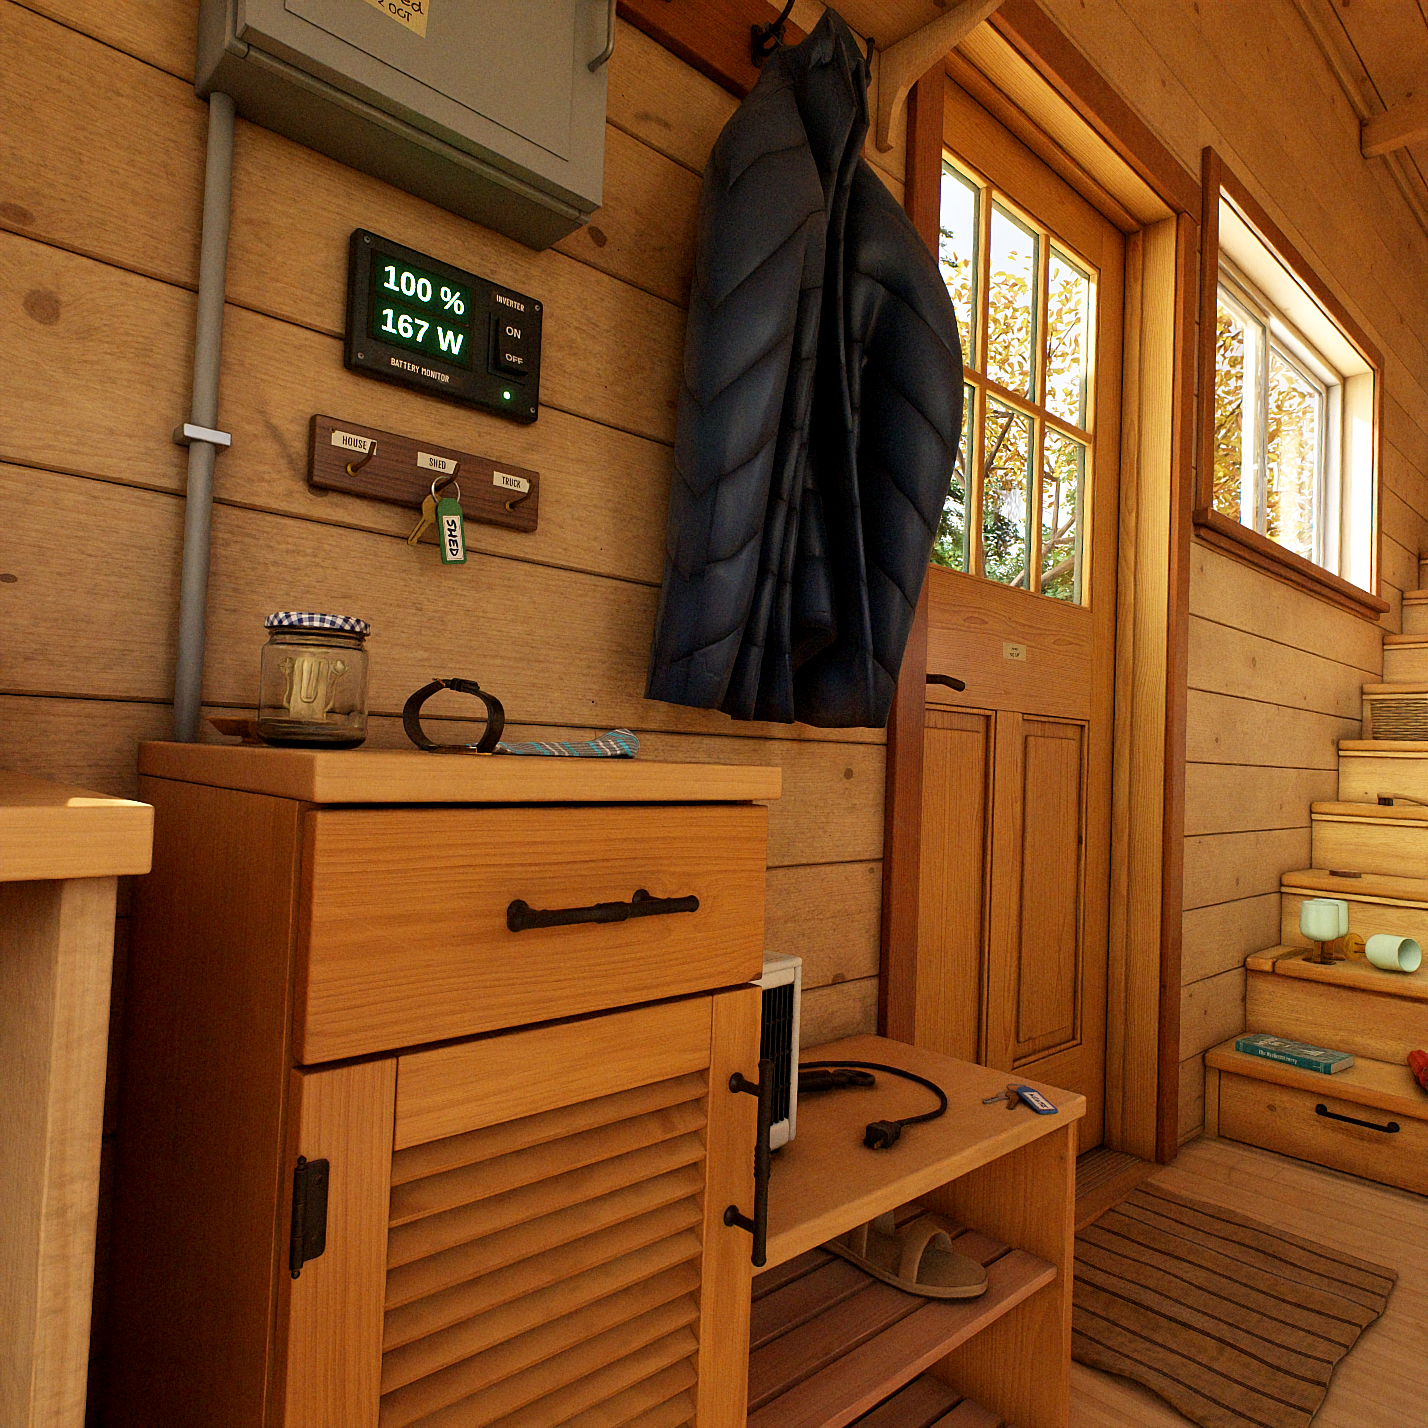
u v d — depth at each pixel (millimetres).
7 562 698
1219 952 2315
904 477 1123
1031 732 1944
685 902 638
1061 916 2012
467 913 566
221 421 797
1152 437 2144
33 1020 382
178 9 774
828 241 1097
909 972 1423
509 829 585
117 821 357
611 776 629
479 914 572
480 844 572
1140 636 2140
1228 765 2359
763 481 972
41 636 712
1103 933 2130
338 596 863
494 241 970
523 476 975
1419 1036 2173
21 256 704
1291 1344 1410
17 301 702
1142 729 2126
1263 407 2825
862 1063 1216
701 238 1011
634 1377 654
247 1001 557
